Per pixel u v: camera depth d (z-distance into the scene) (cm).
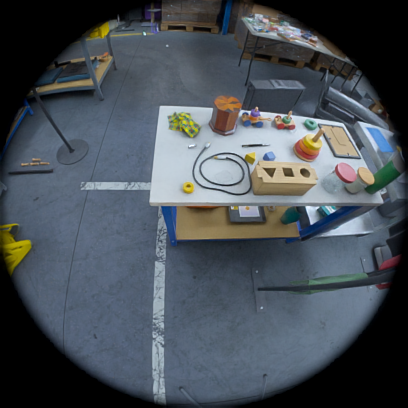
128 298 119.6
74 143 173.1
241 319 120.3
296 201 66.8
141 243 137.4
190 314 119.1
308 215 139.3
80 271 123.4
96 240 134.7
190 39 310.2
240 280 132.2
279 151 77.4
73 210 143.2
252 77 261.4
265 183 58.7
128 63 251.9
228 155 73.5
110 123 190.5
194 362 105.9
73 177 156.8
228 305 123.8
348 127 194.1
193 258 136.2
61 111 194.7
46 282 116.5
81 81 189.6
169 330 113.4
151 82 231.2
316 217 139.2
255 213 132.9
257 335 116.2
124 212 147.1
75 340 102.7
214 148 74.5
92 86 189.6
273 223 131.2
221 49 299.2
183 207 130.1
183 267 132.6
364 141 86.4
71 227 136.8
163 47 285.0
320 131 67.0
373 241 156.6
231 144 76.4
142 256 133.2
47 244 128.6
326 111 197.7
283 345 114.0
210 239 123.1
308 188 62.8
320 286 67.1
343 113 188.1
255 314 122.4
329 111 195.7
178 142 74.1
